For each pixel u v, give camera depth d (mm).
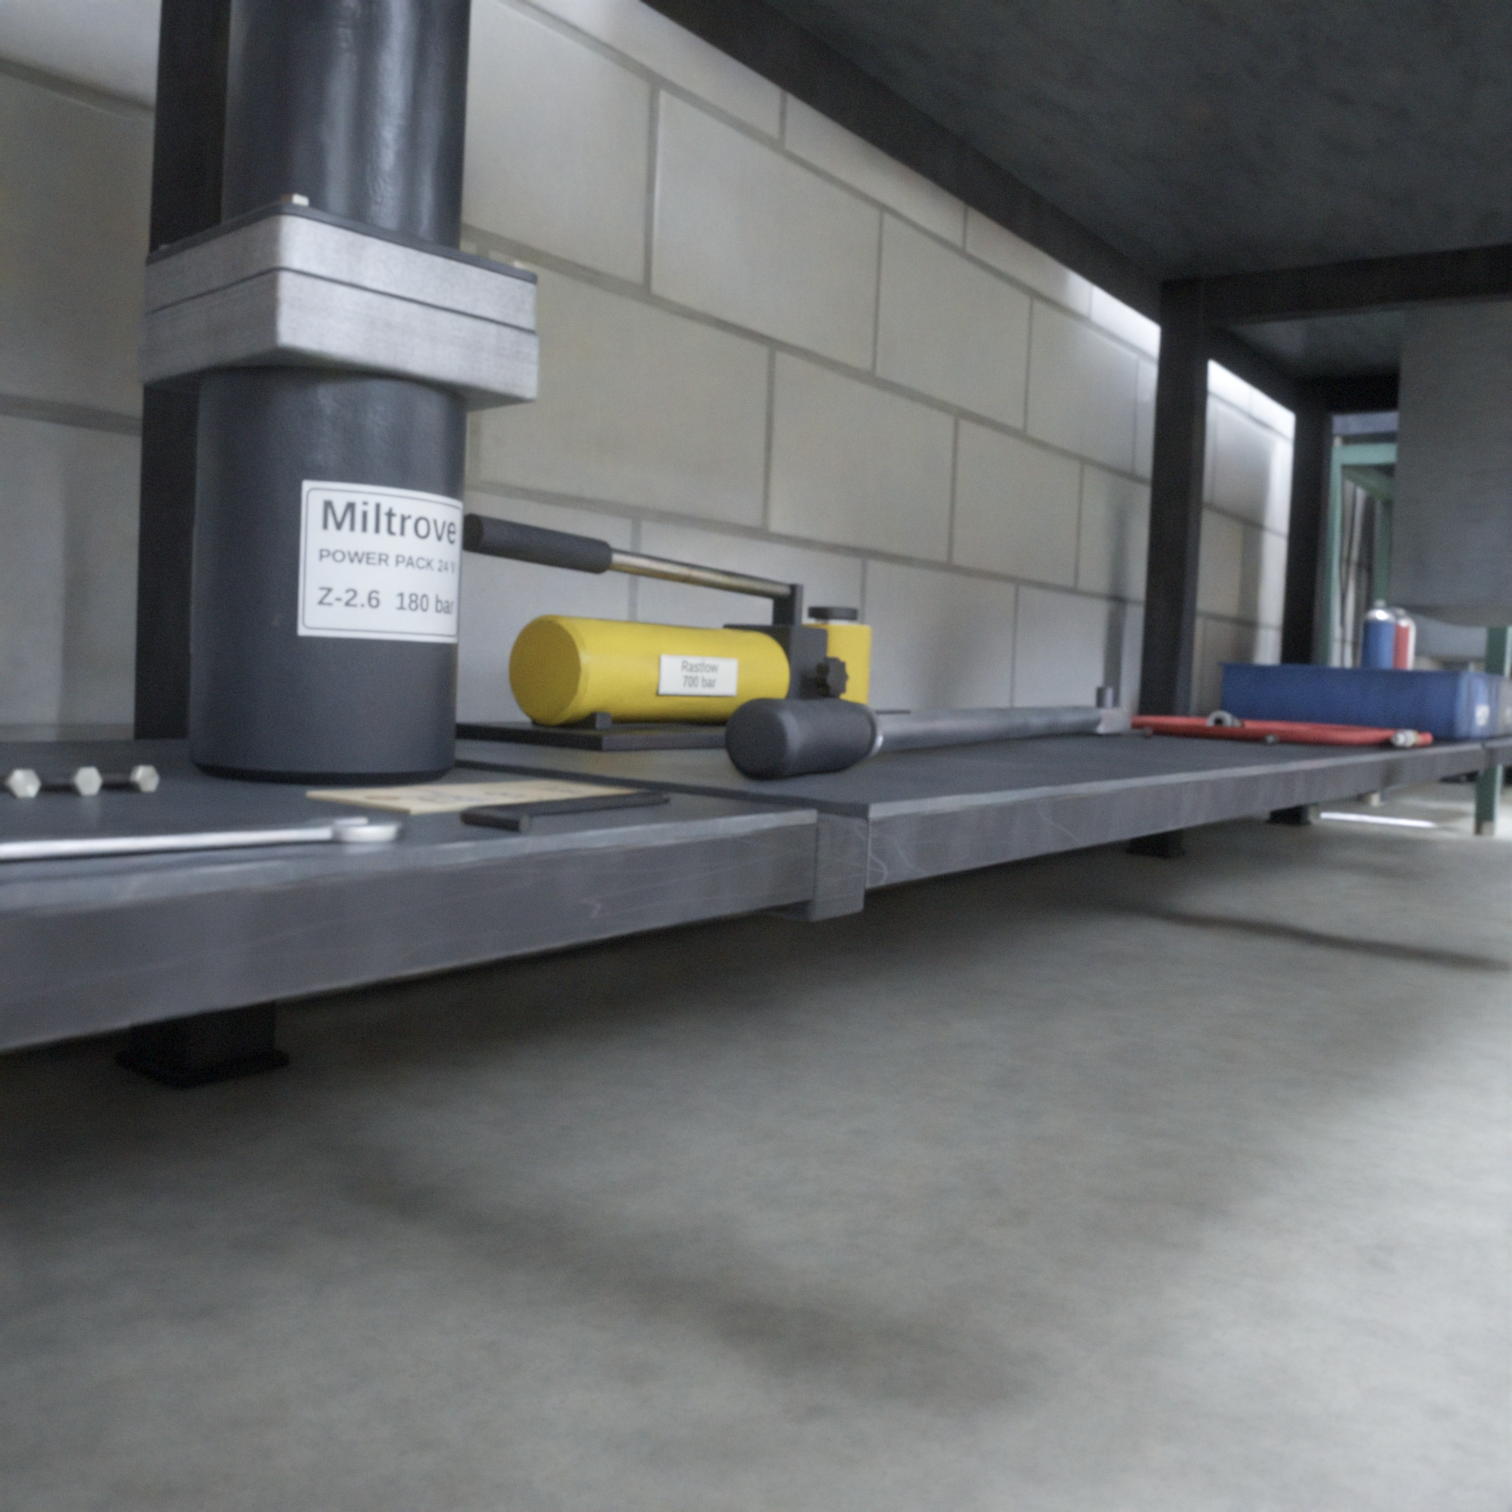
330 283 520
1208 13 1258
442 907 398
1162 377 2117
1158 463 2124
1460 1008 1165
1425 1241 656
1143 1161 758
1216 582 2611
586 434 1221
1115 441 2173
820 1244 629
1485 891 1901
